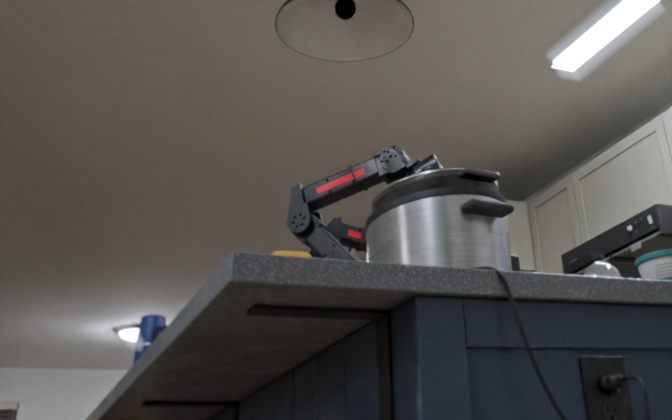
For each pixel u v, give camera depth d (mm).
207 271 6060
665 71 4025
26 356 7932
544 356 1191
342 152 4465
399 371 1126
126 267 5814
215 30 3330
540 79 3967
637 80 4077
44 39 3263
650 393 1252
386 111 4096
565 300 1247
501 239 1410
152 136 4086
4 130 3886
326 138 4296
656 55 3876
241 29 3343
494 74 3878
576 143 4672
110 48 3367
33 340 7406
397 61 3686
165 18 3223
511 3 3375
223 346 1300
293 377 1505
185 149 4248
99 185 4540
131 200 4766
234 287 1020
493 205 1379
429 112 4152
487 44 3636
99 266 5744
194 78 3640
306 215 1833
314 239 1817
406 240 1386
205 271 6056
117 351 8053
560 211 4458
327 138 4297
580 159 4882
